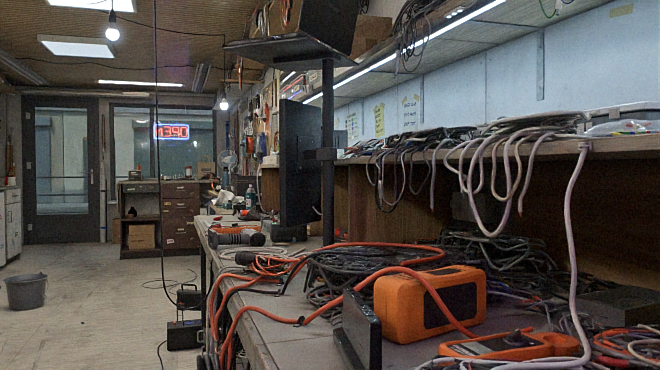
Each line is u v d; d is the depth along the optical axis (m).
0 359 2.818
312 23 1.363
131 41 4.857
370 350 0.580
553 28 1.198
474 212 0.813
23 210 7.210
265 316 0.892
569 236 0.611
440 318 0.775
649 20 0.957
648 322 0.801
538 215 1.253
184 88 7.592
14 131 7.161
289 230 1.816
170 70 6.229
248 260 1.221
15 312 3.762
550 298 1.007
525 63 1.294
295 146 1.450
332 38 1.489
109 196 7.565
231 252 1.584
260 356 0.706
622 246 1.019
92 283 4.728
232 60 5.696
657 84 0.943
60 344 3.059
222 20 4.184
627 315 0.774
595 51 1.080
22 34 4.577
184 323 3.029
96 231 7.513
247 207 2.961
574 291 0.601
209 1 3.714
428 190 1.612
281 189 1.408
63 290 4.454
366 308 0.638
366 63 1.633
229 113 8.078
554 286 1.111
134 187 6.011
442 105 1.694
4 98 7.060
